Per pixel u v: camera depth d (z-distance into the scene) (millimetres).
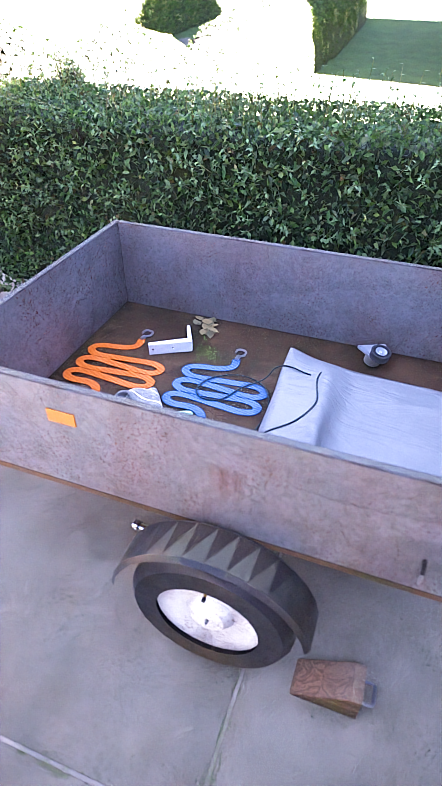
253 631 1159
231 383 1534
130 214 2178
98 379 1553
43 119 2088
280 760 1144
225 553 1049
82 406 1052
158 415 988
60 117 1928
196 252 1693
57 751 1156
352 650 1329
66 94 2174
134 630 1368
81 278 1606
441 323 1546
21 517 1649
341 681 1206
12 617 1395
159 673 1284
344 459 892
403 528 938
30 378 1066
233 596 1065
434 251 1751
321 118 1815
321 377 1467
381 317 1602
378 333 1638
